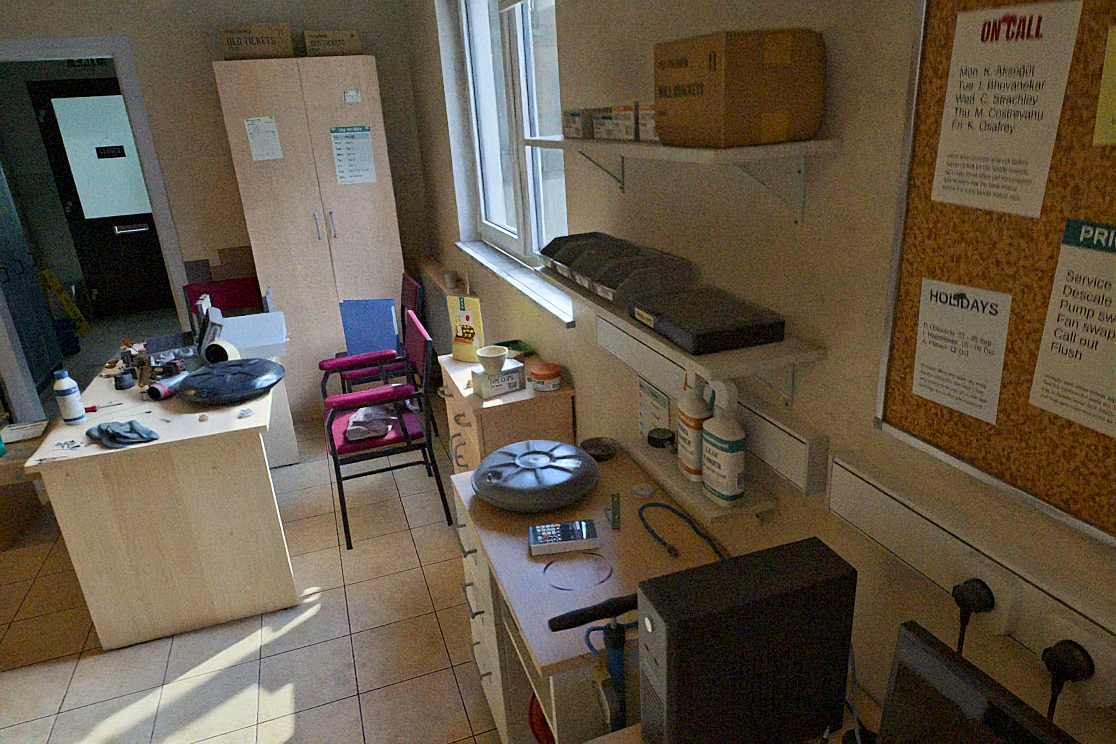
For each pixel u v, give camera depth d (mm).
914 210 937
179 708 2268
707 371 1108
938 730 737
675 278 1473
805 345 1182
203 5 3877
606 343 1965
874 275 1038
